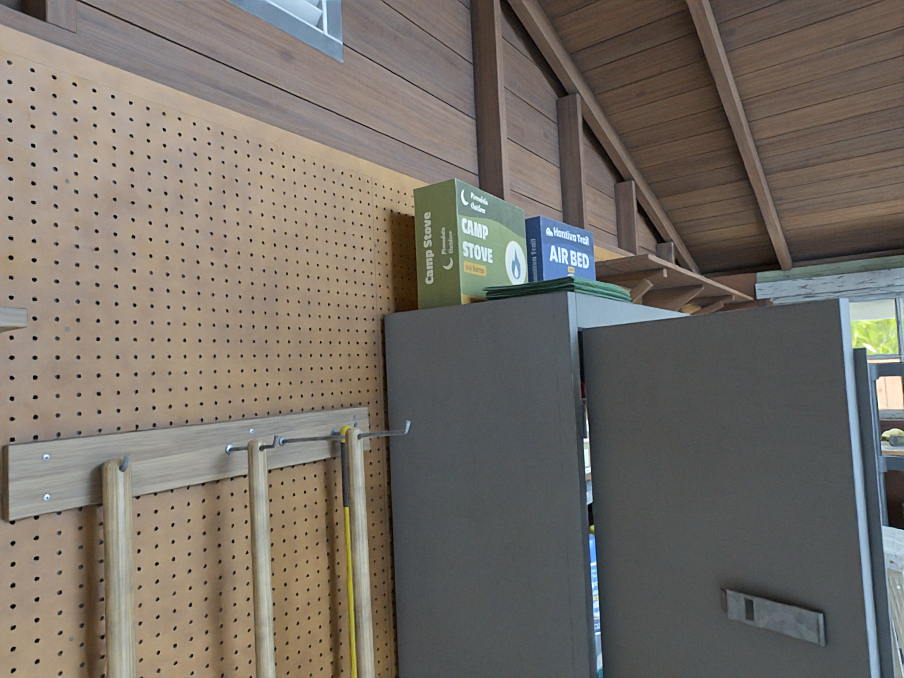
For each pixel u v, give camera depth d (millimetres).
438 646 1184
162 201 913
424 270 1264
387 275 1327
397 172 1378
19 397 744
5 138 751
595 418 1025
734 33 2082
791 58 2147
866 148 2525
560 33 2188
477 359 1140
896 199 2818
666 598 904
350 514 918
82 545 790
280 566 1040
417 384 1227
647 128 2600
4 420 729
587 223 2307
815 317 716
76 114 821
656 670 921
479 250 1291
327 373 1160
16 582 728
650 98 2430
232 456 958
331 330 1177
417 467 1223
